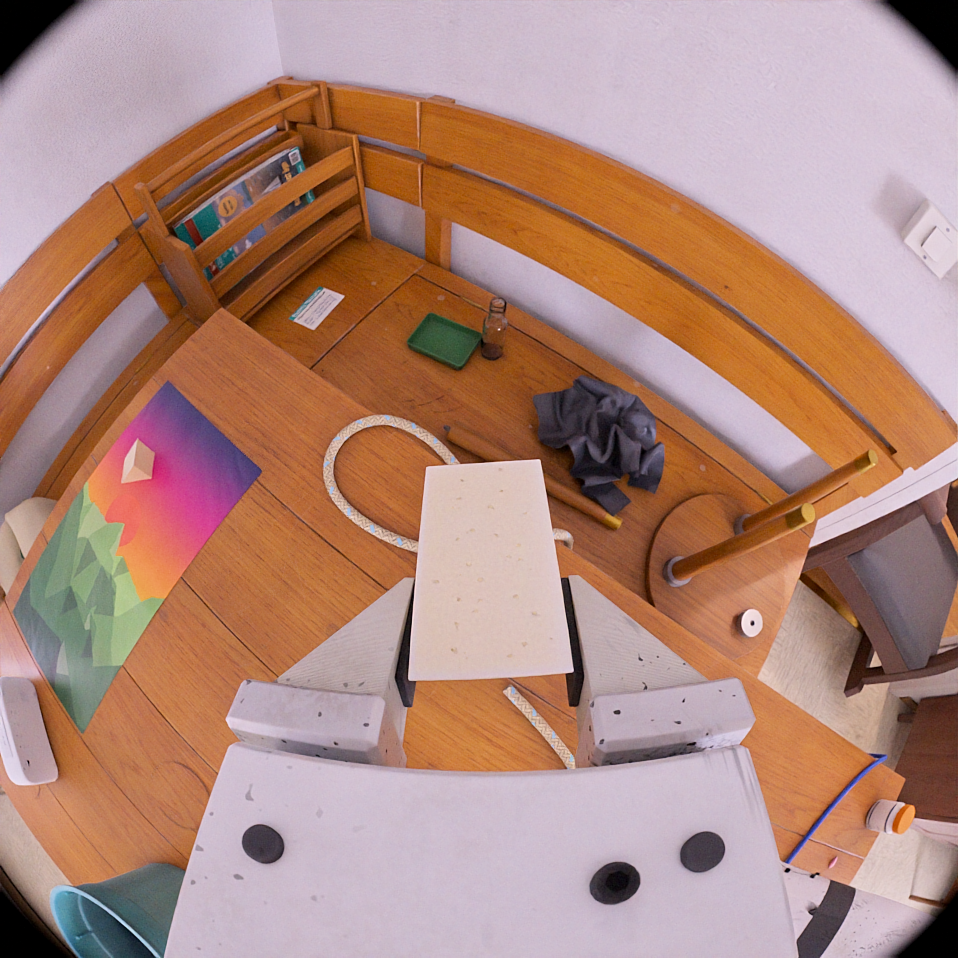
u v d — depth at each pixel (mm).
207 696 356
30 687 308
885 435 516
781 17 204
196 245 689
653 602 690
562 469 779
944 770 615
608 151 535
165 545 404
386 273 918
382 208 936
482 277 959
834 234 406
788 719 375
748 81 314
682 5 266
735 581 707
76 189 456
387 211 936
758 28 238
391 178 761
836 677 1088
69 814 264
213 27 419
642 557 733
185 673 361
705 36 291
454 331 865
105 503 412
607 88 440
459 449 780
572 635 93
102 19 211
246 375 481
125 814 287
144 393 466
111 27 243
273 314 867
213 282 658
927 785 646
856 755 353
